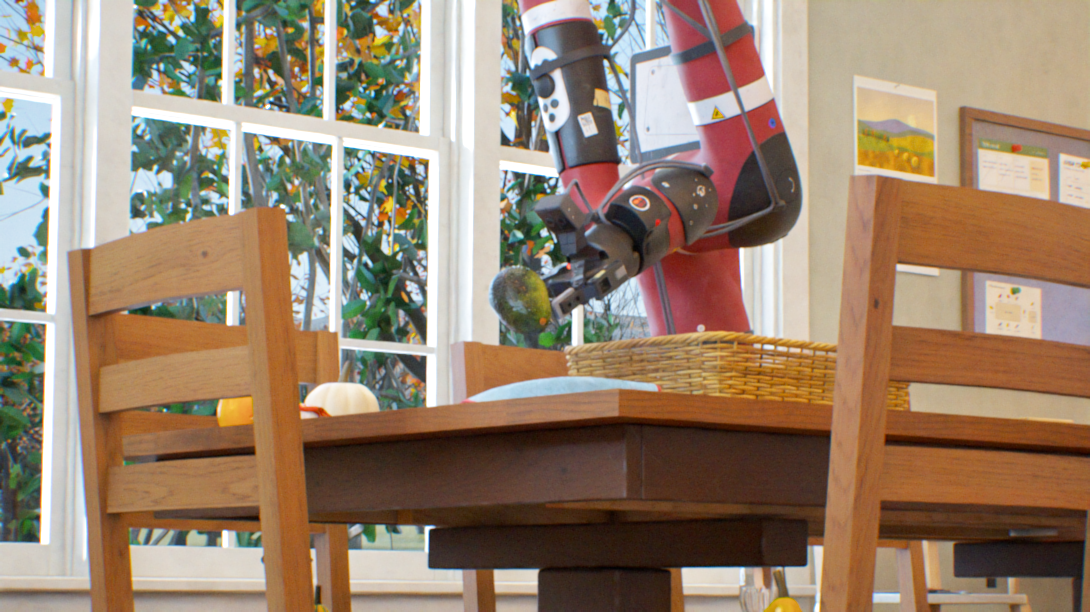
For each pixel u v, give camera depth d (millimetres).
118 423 2720
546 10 3082
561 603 2916
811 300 5952
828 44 6055
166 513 3037
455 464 2581
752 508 2689
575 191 3060
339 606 3490
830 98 6046
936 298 6237
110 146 4753
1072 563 3594
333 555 3499
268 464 2418
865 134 6108
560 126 3066
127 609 2710
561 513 3184
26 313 4701
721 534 2722
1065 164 6580
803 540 2709
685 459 2418
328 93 5226
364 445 2713
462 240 5324
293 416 2426
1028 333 6433
